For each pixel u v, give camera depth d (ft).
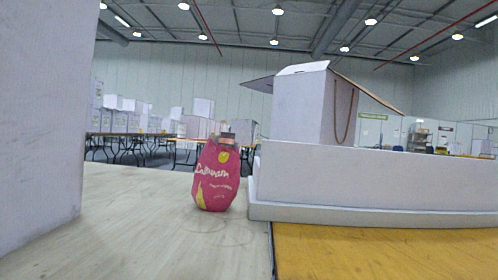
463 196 1.462
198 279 0.760
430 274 0.864
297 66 3.567
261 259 0.932
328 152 1.413
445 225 1.407
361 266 0.924
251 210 1.350
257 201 1.384
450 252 1.064
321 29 58.643
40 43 0.786
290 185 1.409
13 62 0.678
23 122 0.756
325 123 3.174
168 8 53.996
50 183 0.917
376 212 1.383
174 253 0.909
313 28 58.582
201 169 1.436
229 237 1.106
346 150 1.417
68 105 0.993
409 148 37.833
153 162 19.797
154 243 0.969
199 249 0.964
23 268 0.638
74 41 0.976
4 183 0.686
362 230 1.332
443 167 1.449
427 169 1.444
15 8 0.634
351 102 3.663
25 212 0.784
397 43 60.836
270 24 58.743
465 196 1.463
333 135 3.357
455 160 1.452
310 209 1.365
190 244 0.999
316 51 58.266
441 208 1.457
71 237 0.908
